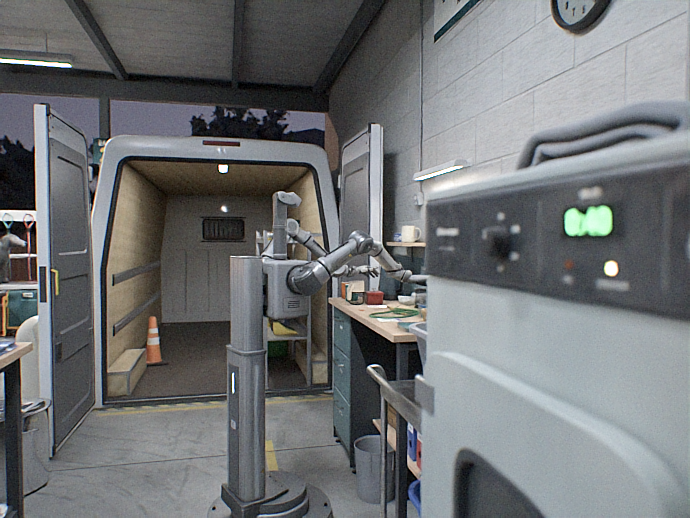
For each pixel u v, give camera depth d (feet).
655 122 2.073
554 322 1.968
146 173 16.480
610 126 2.292
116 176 12.685
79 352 10.874
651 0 4.500
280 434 10.512
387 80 11.819
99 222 12.435
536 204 2.041
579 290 1.796
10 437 5.780
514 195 2.196
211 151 13.462
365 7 11.802
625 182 1.587
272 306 6.895
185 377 14.793
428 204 3.135
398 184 11.105
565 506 1.707
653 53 4.482
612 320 1.673
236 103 17.697
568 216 1.840
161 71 17.136
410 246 9.534
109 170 12.733
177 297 24.504
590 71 5.257
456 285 2.803
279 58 15.873
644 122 2.210
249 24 13.349
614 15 4.929
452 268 2.801
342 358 9.289
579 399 1.831
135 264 17.407
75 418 10.475
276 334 14.087
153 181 18.792
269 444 9.996
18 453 5.813
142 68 16.841
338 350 9.630
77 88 16.522
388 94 11.760
